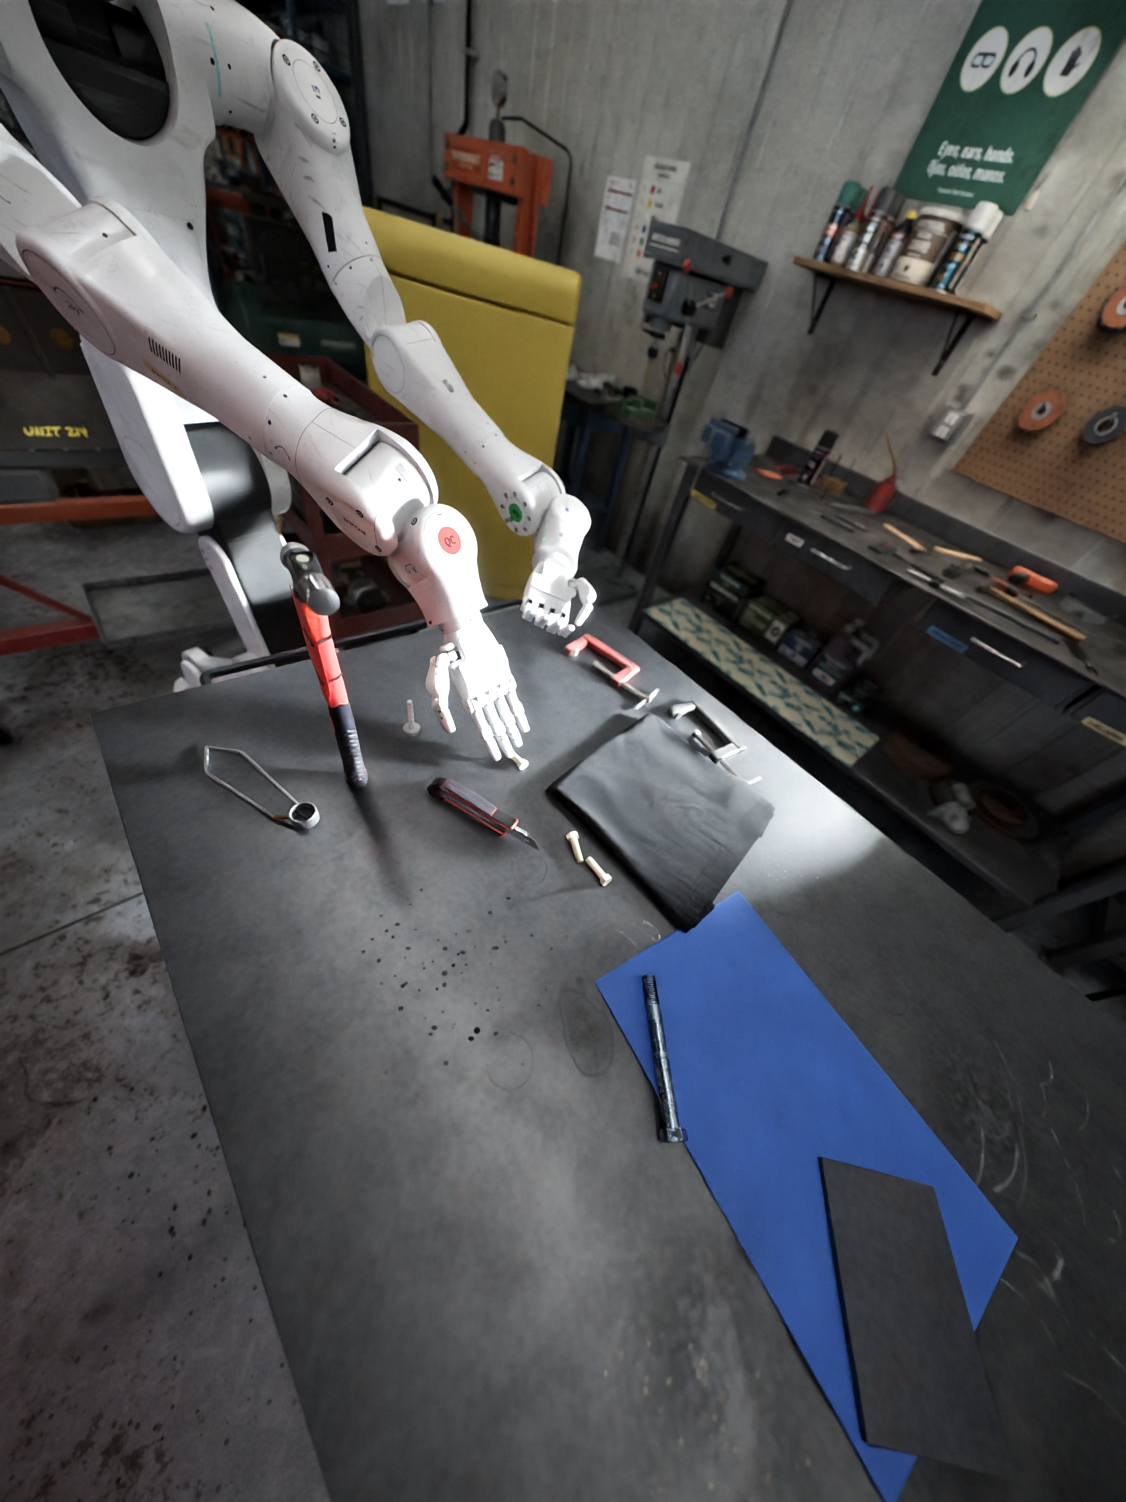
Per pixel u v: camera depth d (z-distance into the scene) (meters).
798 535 1.656
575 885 0.529
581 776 0.621
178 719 0.565
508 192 2.246
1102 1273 0.393
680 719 0.771
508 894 0.505
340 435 0.433
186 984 0.392
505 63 2.489
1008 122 1.400
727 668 2.148
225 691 0.609
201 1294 0.818
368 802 0.544
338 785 0.551
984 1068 0.489
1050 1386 0.342
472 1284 0.316
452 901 0.487
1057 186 1.380
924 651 2.090
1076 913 1.884
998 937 0.608
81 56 0.449
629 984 0.466
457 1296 0.311
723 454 1.711
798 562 2.351
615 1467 0.280
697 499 1.893
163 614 1.679
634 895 0.537
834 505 1.798
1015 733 1.951
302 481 0.455
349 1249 0.314
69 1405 0.723
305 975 0.415
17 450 1.164
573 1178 0.362
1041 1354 0.352
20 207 0.392
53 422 1.160
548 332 1.707
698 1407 0.301
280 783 0.536
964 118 1.456
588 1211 0.352
